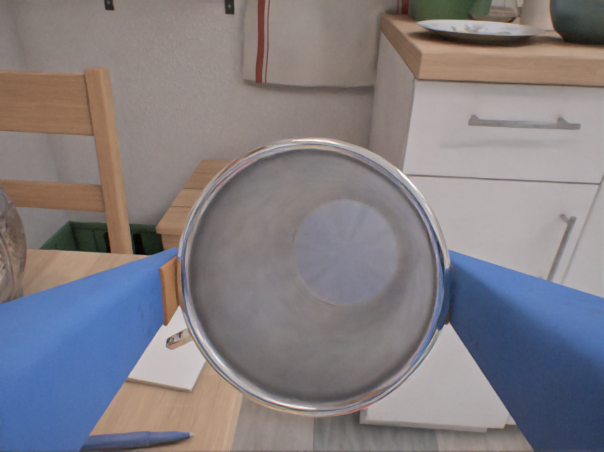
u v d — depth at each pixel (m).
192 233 0.118
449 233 0.784
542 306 0.075
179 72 1.262
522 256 0.798
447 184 0.738
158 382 0.327
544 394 0.066
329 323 0.173
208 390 0.327
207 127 1.337
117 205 0.805
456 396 0.988
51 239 1.373
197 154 1.383
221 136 1.349
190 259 0.120
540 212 0.753
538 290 0.084
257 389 0.116
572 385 0.059
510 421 1.029
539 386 0.067
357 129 1.312
